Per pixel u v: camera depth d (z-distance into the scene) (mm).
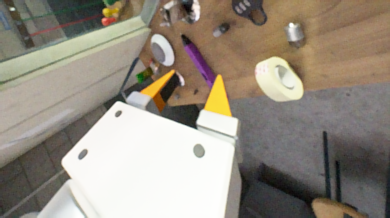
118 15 573
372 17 126
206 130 79
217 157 60
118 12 558
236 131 72
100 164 74
